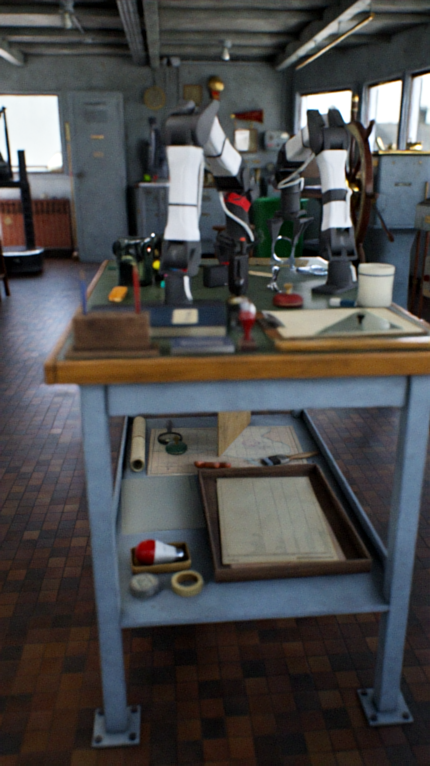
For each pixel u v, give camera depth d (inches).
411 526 51.10
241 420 86.96
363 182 141.71
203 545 61.89
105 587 50.29
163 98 309.11
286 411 126.99
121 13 196.28
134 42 245.10
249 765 52.54
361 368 44.29
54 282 262.20
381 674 55.96
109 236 310.31
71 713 57.48
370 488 97.09
